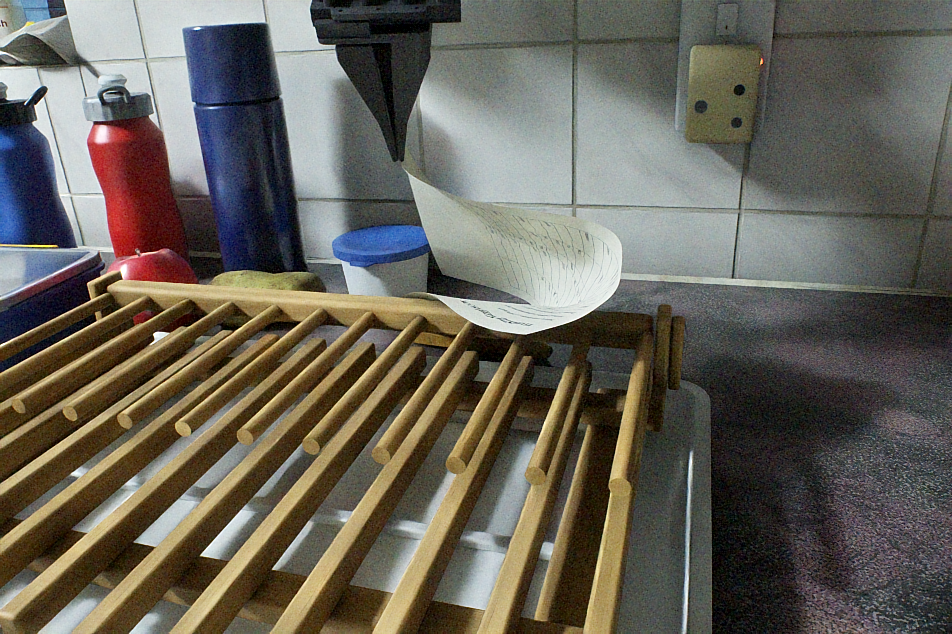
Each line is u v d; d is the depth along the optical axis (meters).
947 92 0.563
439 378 0.366
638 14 0.604
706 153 0.633
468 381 0.412
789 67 0.588
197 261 0.812
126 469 0.342
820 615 0.306
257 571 0.274
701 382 0.499
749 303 0.625
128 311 0.475
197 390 0.400
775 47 0.585
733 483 0.393
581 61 0.632
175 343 0.422
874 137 0.590
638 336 0.405
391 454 0.309
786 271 0.654
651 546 0.345
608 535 0.274
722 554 0.343
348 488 0.399
